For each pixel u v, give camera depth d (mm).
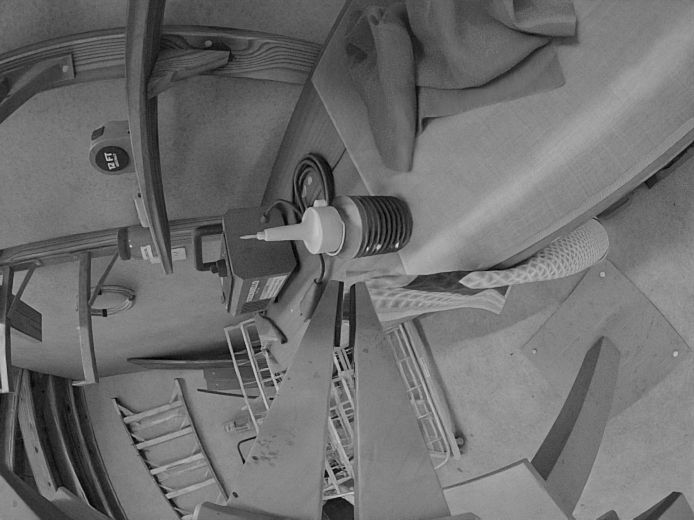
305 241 191
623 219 568
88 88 199
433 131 182
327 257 345
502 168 144
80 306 370
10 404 636
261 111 401
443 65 148
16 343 582
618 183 86
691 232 354
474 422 1163
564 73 94
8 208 223
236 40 239
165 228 416
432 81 160
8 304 258
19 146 172
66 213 344
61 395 1349
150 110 214
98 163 219
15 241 284
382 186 240
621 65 64
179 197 496
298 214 393
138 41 121
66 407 1347
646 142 68
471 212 169
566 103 99
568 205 113
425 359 1440
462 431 1231
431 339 1388
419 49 166
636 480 393
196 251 424
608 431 575
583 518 534
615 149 83
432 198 195
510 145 136
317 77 308
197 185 492
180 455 1981
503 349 1024
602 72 75
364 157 254
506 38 102
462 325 1209
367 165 253
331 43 270
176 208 521
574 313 743
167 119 326
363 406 56
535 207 130
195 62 212
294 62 303
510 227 146
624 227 568
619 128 78
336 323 88
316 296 355
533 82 110
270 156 511
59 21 93
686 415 301
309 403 55
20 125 151
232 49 249
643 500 320
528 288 913
